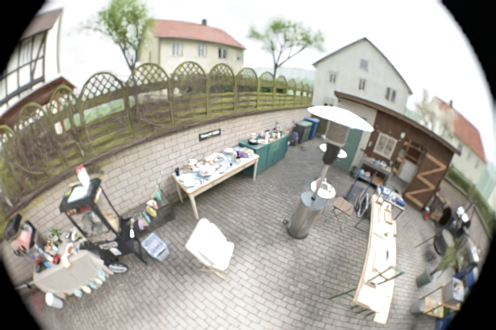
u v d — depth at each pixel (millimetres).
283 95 4575
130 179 1934
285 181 3745
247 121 3619
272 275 1745
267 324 1103
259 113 3771
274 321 1134
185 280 1580
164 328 881
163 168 2382
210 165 2793
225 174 2618
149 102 1778
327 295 1347
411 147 3538
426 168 2013
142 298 1162
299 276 1692
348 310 1036
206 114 2742
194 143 2706
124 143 1716
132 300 1072
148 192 2287
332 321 969
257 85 3451
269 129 4378
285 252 2077
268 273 1775
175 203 2883
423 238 1509
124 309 894
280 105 4740
